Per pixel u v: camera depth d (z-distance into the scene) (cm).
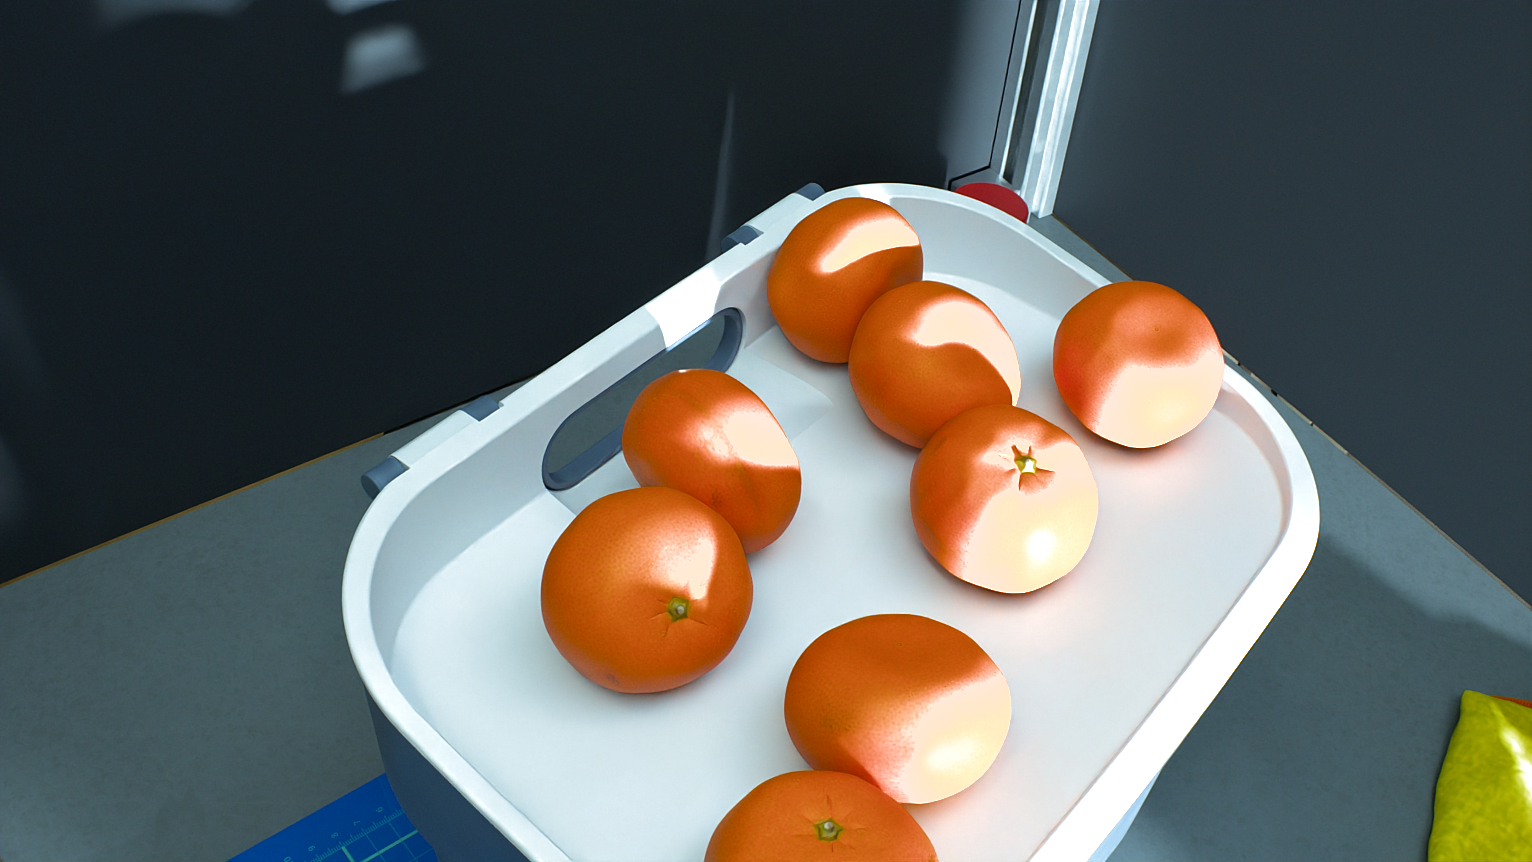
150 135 54.9
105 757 57.9
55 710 59.4
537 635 39.9
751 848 31.4
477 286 69.4
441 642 39.5
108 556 65.4
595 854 35.2
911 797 34.3
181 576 64.8
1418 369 68.0
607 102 66.9
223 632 62.8
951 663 34.8
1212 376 44.3
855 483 44.6
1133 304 45.0
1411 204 65.1
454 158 64.0
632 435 40.2
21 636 61.9
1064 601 41.7
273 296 63.0
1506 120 59.2
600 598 35.7
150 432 63.6
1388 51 63.1
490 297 70.3
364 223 63.4
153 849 55.1
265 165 58.7
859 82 75.3
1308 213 70.5
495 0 60.1
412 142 62.2
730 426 38.9
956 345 43.4
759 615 40.8
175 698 60.2
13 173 52.5
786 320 46.1
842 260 44.8
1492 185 61.0
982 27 77.9
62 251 55.7
